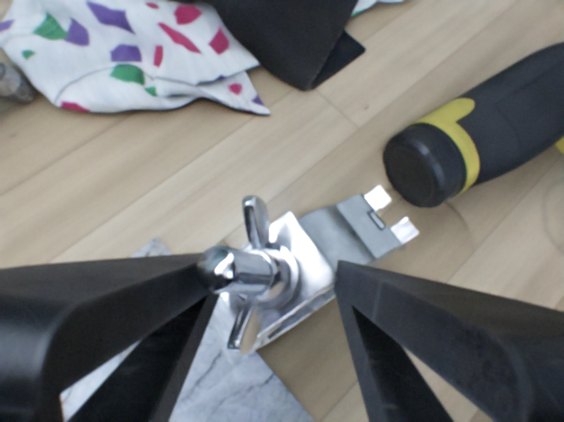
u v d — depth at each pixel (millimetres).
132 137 213
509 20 271
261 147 216
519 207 213
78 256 185
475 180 180
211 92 214
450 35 261
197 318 92
